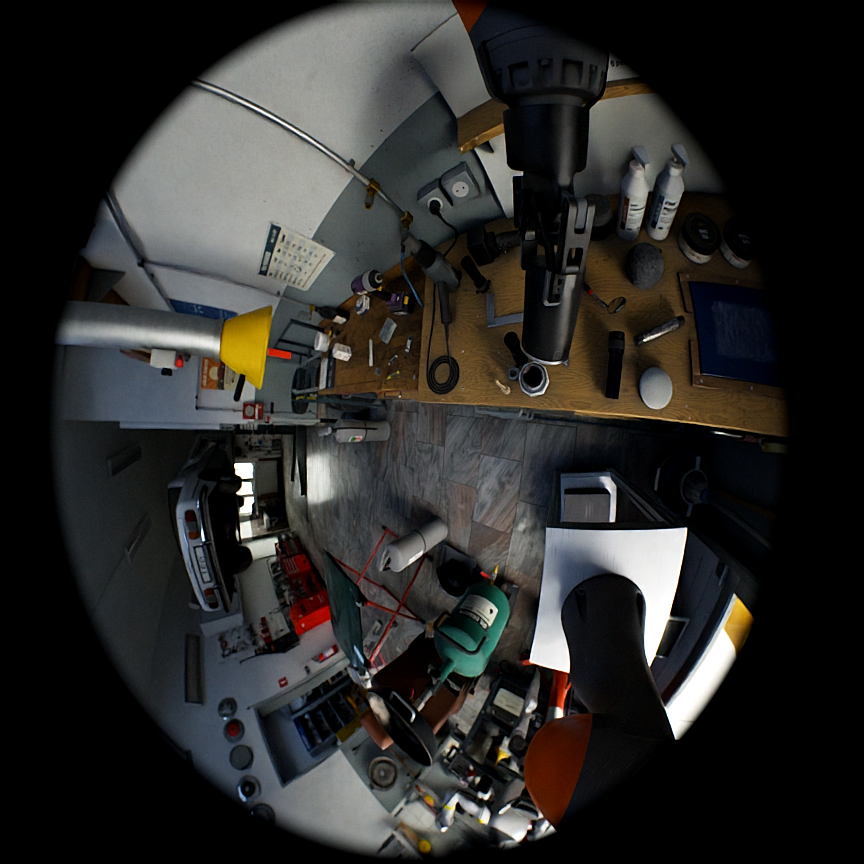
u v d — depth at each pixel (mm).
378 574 2362
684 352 205
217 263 591
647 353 269
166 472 3118
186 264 501
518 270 470
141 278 394
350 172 355
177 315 332
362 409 2040
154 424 1331
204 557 1553
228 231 451
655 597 217
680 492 477
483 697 1242
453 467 1641
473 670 734
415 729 383
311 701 2480
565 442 1073
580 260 113
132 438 1774
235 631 2123
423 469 1860
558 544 411
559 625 373
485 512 1435
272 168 297
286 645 2316
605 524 361
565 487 951
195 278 620
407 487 2000
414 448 1941
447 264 526
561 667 337
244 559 2552
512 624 1195
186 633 1400
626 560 289
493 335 534
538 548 1145
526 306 215
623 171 180
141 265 309
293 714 2073
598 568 333
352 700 2501
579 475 909
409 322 834
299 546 5111
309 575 4023
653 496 678
